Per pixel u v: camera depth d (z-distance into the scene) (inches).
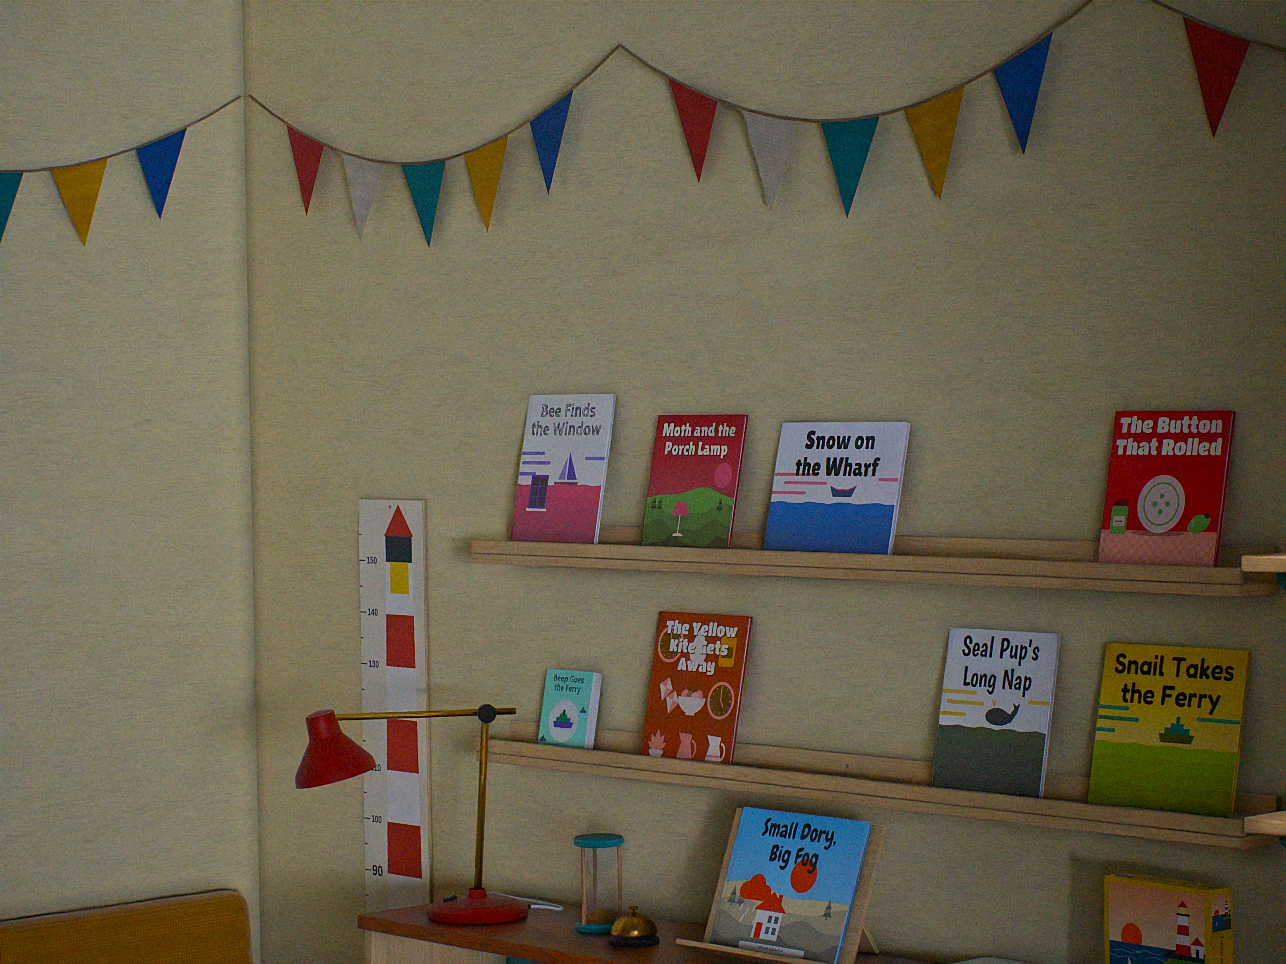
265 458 249.84
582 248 221.62
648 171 216.43
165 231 245.58
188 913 243.56
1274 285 178.81
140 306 244.08
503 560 223.16
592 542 218.28
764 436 209.03
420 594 235.57
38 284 237.84
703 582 213.72
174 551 246.46
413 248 235.41
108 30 241.82
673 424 214.69
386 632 238.71
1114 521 185.47
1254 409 180.09
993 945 195.75
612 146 219.02
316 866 246.61
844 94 202.76
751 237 209.34
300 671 247.33
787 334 207.18
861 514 200.38
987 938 196.09
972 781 193.68
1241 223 180.35
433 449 234.42
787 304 207.09
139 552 244.25
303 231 245.28
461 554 232.41
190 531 247.47
